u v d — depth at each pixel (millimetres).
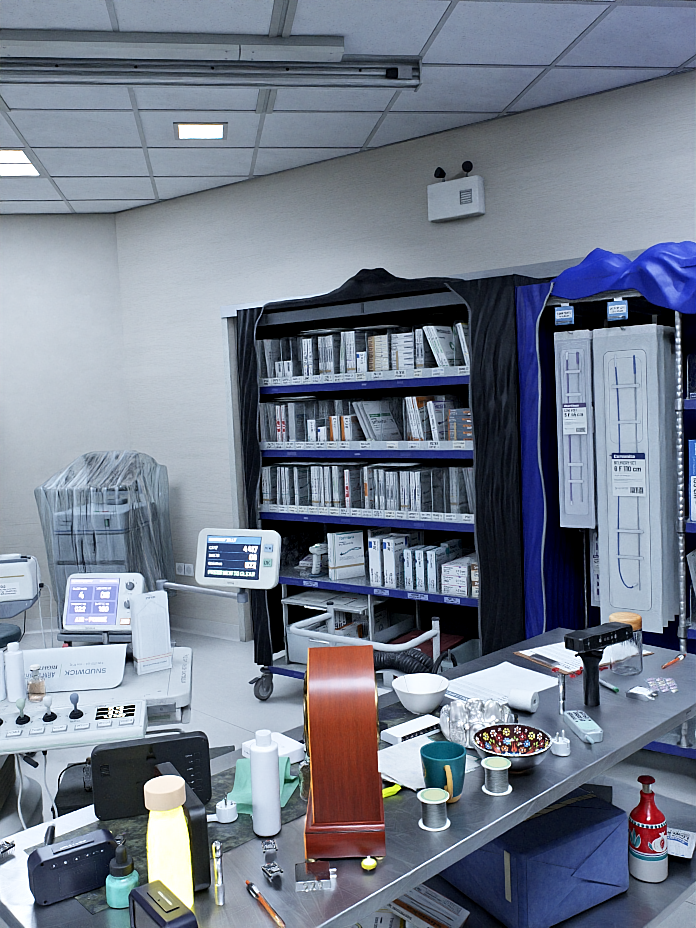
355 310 4054
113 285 6142
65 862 1326
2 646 3981
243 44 3211
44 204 5760
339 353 4231
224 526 5761
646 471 3397
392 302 3930
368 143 4683
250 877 1370
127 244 6060
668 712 1969
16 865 1438
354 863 1397
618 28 3322
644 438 3390
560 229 4216
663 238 3937
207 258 5621
